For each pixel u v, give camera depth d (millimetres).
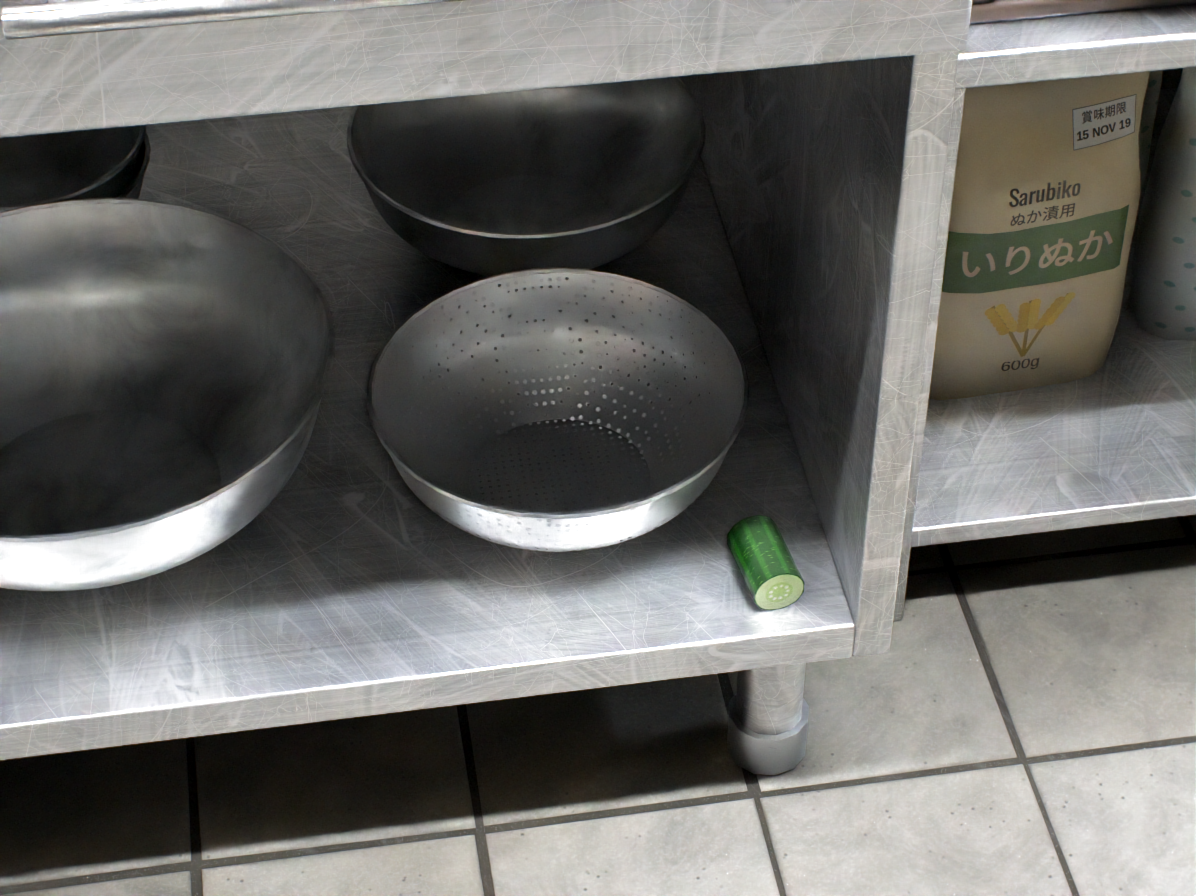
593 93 1539
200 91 954
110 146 1500
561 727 1399
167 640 1249
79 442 1355
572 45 968
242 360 1357
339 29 945
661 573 1285
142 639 1250
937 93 1040
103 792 1363
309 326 1312
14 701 1218
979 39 1199
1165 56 1207
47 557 1175
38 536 1160
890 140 1080
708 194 1533
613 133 1532
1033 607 1470
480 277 1470
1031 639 1450
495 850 1333
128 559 1191
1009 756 1384
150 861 1328
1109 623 1460
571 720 1403
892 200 1088
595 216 1509
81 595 1273
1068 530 1520
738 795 1364
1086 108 1387
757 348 1421
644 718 1404
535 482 1337
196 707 1218
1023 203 1402
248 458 1324
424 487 1242
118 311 1381
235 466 1329
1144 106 1559
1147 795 1362
